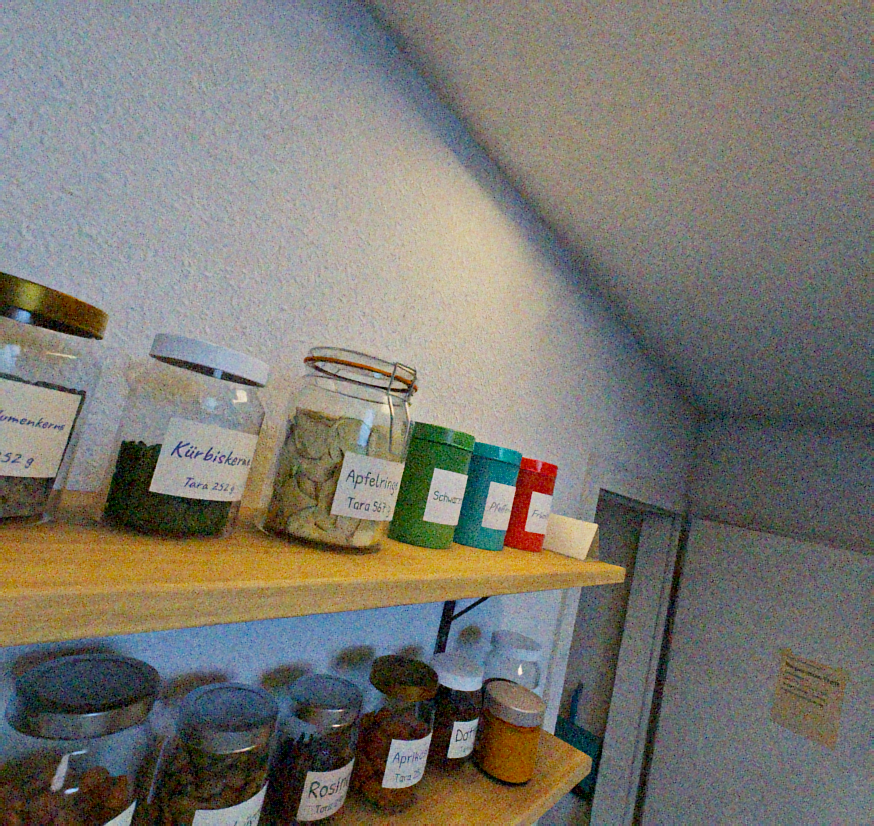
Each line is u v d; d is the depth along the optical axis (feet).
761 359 3.834
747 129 1.736
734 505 5.507
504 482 1.739
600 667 5.986
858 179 1.845
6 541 0.673
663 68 1.578
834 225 2.126
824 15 1.318
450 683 1.733
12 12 0.967
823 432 5.159
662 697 5.343
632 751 5.325
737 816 4.588
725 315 3.221
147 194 1.179
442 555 1.385
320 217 1.557
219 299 1.337
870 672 4.204
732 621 4.991
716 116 1.712
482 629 2.565
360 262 1.699
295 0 1.420
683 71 1.572
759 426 5.536
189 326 1.283
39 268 1.038
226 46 1.285
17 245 1.007
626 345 3.785
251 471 1.461
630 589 5.982
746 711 4.733
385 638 1.991
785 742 4.478
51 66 1.020
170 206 1.220
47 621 0.550
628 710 5.443
